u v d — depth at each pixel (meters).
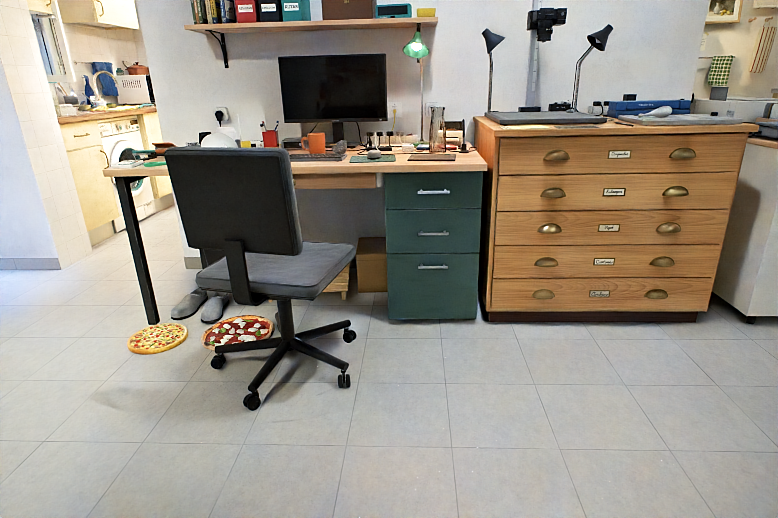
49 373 1.908
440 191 1.940
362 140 2.626
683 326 2.140
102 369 1.926
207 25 2.236
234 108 2.597
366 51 2.464
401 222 2.034
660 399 1.665
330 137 2.628
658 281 2.061
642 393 1.699
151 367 1.931
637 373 1.813
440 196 1.986
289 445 1.498
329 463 1.423
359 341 2.084
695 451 1.433
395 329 2.176
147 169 1.974
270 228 1.441
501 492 1.309
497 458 1.426
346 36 2.444
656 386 1.735
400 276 2.123
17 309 2.468
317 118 2.441
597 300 2.106
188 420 1.621
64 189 3.020
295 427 1.575
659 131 1.826
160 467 1.424
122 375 1.882
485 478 1.356
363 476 1.373
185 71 2.541
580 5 2.345
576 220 1.982
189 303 2.358
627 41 2.391
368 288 2.551
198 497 1.318
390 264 2.105
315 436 1.533
